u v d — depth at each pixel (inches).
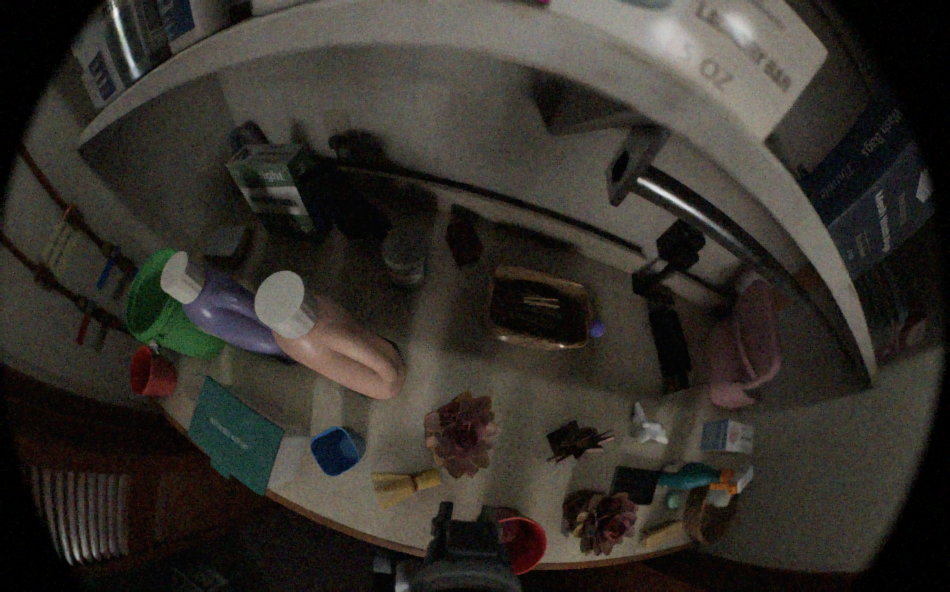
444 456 12.99
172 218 15.27
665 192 5.58
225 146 18.66
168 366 13.27
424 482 14.46
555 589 27.62
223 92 14.31
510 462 16.78
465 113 16.84
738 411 20.53
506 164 20.32
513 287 21.94
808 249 2.45
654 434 16.94
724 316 25.21
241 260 19.46
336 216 18.46
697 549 15.20
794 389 13.66
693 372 21.64
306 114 18.02
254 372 16.30
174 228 15.92
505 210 22.58
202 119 13.80
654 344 22.19
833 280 2.39
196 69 2.03
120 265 9.52
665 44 2.04
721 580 8.57
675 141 13.32
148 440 11.08
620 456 17.65
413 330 19.65
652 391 20.25
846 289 2.19
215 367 15.63
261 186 15.09
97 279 7.48
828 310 10.74
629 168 5.35
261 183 14.80
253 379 16.08
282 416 14.43
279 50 2.24
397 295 20.56
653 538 13.37
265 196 16.11
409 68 13.95
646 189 5.71
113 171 6.41
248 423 11.19
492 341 20.17
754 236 16.08
